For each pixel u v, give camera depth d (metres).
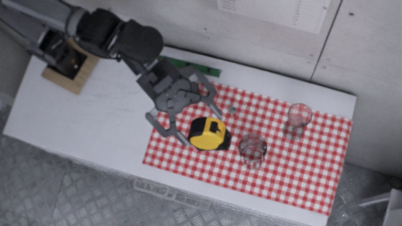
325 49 0.886
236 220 1.932
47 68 1.080
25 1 0.666
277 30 0.865
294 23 0.810
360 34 0.777
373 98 1.081
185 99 0.776
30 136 1.060
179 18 0.932
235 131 1.055
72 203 1.949
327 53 0.903
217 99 1.071
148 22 0.998
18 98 1.079
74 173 1.975
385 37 0.757
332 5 0.708
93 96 1.077
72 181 1.968
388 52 0.811
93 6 0.975
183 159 1.045
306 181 1.033
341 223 1.925
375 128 1.324
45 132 1.061
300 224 1.196
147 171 1.041
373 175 1.963
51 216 1.939
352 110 1.065
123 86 1.081
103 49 0.676
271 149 1.046
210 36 0.990
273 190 1.030
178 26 0.979
